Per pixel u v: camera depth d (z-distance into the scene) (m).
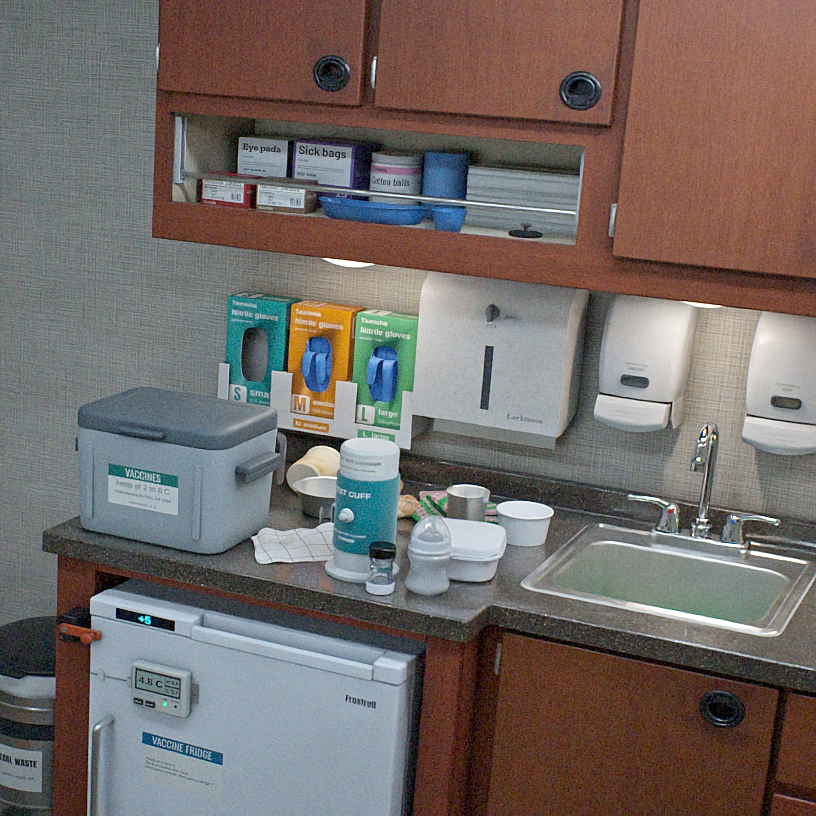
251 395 3.094
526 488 2.953
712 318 2.761
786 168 2.326
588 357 2.869
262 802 2.580
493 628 2.493
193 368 3.222
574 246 2.508
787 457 2.759
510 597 2.478
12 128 3.278
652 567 2.737
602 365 2.759
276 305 3.028
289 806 2.560
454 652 2.428
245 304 3.055
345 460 2.484
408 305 2.995
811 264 2.341
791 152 2.318
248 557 2.595
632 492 2.878
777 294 2.391
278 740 2.541
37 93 3.235
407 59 2.532
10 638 3.233
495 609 2.449
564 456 2.930
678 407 2.772
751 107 2.328
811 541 2.753
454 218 2.659
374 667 2.435
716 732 2.354
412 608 2.411
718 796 2.374
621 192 2.435
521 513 2.788
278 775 2.555
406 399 2.942
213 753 2.599
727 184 2.367
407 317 2.943
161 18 2.699
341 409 3.003
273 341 3.047
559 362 2.773
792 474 2.762
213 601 2.655
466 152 2.834
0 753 3.211
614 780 2.440
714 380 2.783
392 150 2.929
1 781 3.225
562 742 2.463
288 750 2.537
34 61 3.221
